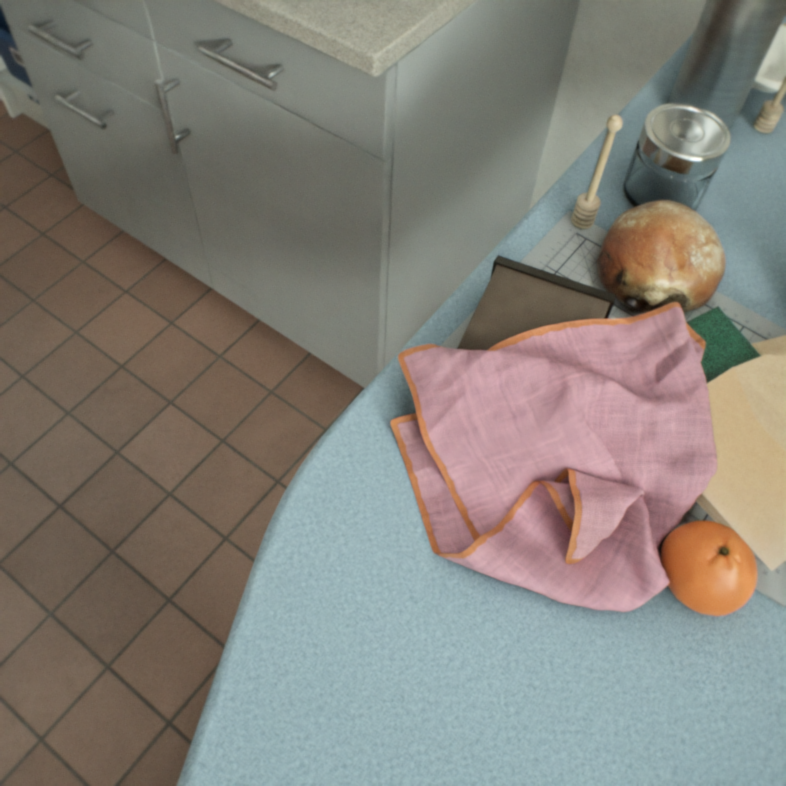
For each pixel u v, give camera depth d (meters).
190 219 1.498
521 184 1.561
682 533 0.478
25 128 2.088
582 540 0.487
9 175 1.984
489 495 0.528
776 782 0.436
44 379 1.640
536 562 0.490
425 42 0.946
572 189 0.704
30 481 1.507
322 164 1.115
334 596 0.490
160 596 1.390
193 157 1.329
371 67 0.889
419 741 0.444
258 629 0.477
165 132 1.330
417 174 1.130
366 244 1.185
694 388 0.517
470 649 0.474
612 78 1.357
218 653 1.337
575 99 1.434
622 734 0.449
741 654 0.476
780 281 0.650
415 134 1.056
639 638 0.480
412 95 0.991
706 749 0.445
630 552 0.487
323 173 1.129
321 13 0.919
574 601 0.478
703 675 0.469
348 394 1.641
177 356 1.683
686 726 0.452
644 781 0.435
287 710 0.451
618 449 0.511
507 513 0.520
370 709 0.453
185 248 1.604
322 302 1.397
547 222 0.679
